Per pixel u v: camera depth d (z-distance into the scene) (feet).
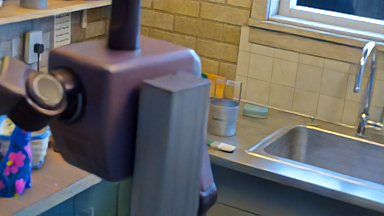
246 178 7.818
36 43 9.057
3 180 6.388
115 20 5.254
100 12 10.375
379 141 8.708
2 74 4.650
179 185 5.179
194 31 9.893
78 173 7.068
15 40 8.905
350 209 7.338
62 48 5.147
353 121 9.093
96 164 5.153
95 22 10.321
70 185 6.822
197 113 5.124
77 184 6.913
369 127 8.754
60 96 4.834
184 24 9.941
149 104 4.990
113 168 5.112
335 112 9.178
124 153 5.158
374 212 7.226
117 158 5.112
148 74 5.140
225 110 8.266
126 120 5.082
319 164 8.999
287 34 9.231
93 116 4.974
